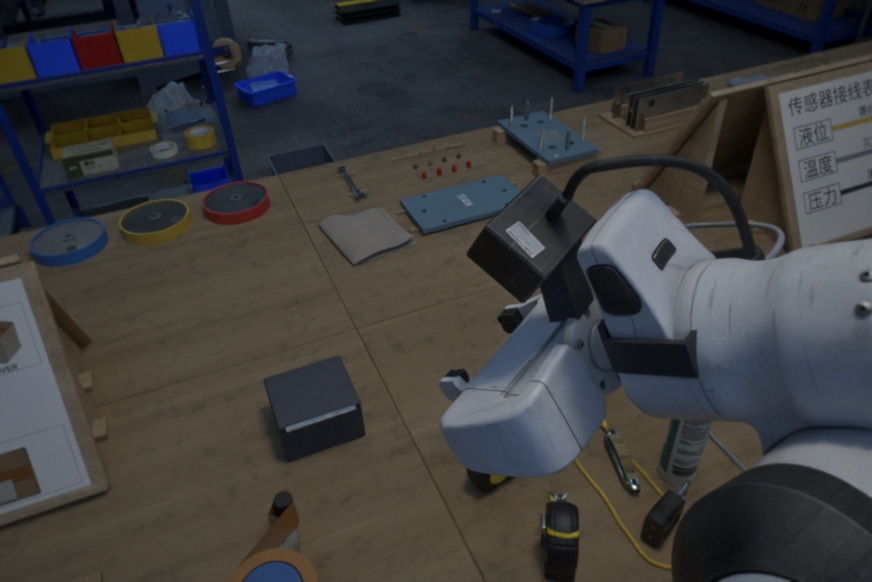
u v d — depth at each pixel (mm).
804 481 257
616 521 863
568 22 4408
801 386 297
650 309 337
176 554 856
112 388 1100
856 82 1295
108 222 1526
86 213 2865
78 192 3331
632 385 361
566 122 1837
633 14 5241
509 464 381
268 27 5431
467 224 1447
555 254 381
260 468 957
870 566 225
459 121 3790
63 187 2323
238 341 1178
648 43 4081
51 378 901
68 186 2328
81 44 2130
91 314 1259
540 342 427
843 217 1312
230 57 2639
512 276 385
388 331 1180
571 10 5406
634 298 339
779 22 4418
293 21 5533
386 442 984
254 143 3688
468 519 876
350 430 974
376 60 4674
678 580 278
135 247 1437
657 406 361
